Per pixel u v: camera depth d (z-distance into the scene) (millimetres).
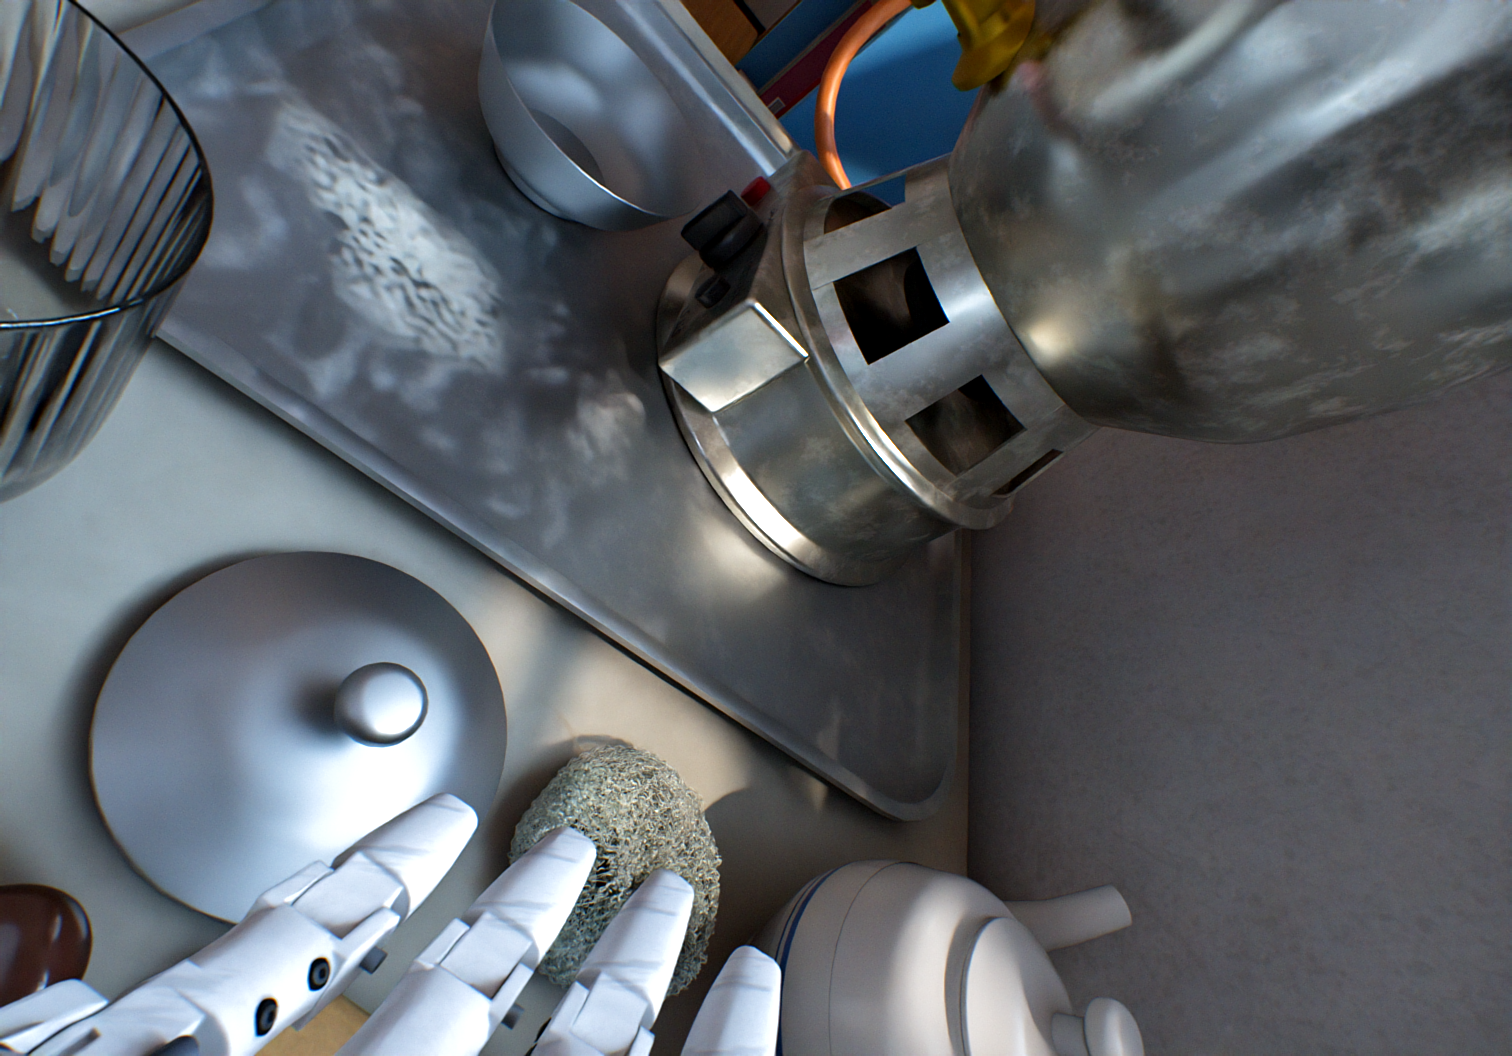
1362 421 437
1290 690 376
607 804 252
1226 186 227
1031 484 587
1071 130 250
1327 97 209
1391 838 317
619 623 277
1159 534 481
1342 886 318
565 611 284
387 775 199
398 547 247
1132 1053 212
